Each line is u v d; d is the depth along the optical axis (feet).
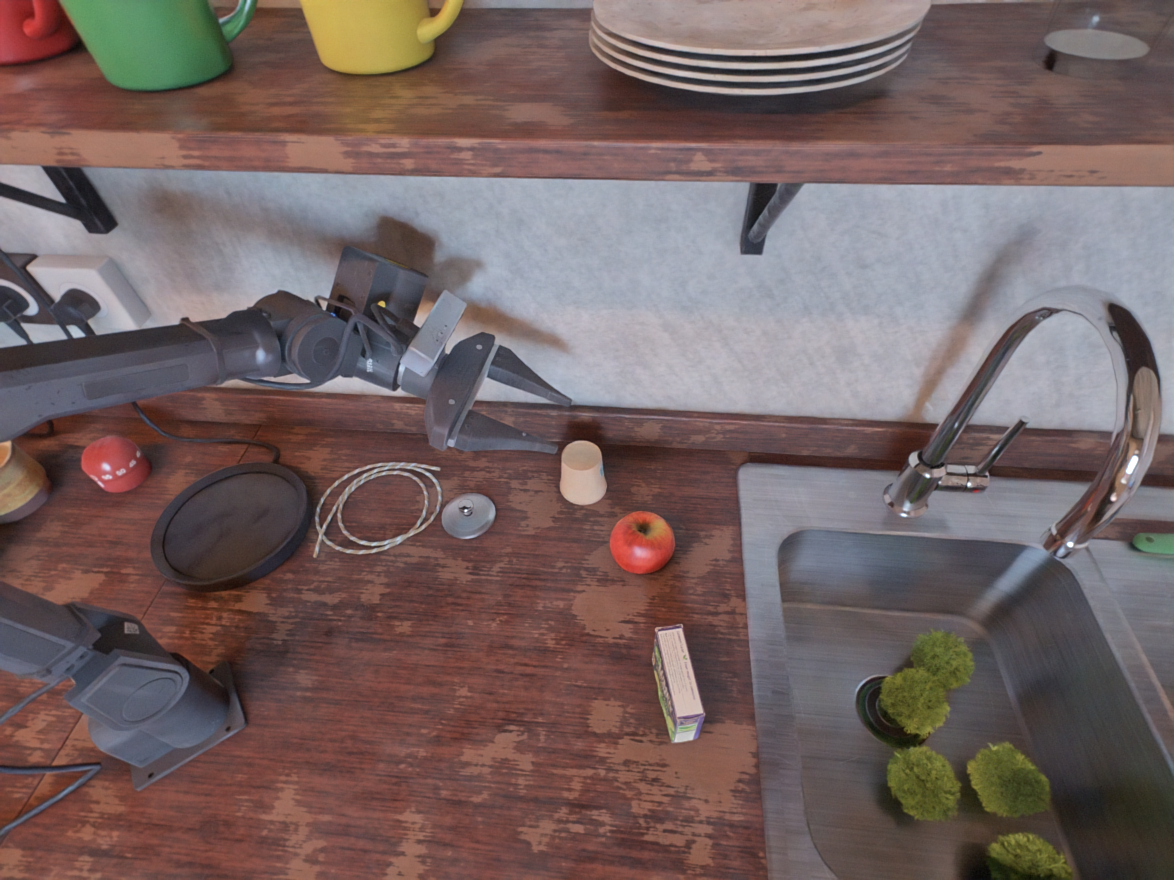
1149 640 2.119
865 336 2.244
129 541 2.488
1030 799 2.127
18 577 2.394
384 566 2.378
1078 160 0.991
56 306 2.261
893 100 1.109
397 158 1.096
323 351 1.650
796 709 2.516
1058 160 0.993
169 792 1.883
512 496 2.583
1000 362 1.881
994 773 2.173
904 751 2.298
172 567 2.351
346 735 1.974
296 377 2.710
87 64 1.350
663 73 1.108
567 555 2.387
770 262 2.053
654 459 2.695
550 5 1.565
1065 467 2.582
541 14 1.522
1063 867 2.007
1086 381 2.304
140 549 2.462
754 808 1.808
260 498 2.547
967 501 2.490
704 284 2.142
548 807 1.824
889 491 2.491
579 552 2.394
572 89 1.191
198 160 1.137
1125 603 2.209
